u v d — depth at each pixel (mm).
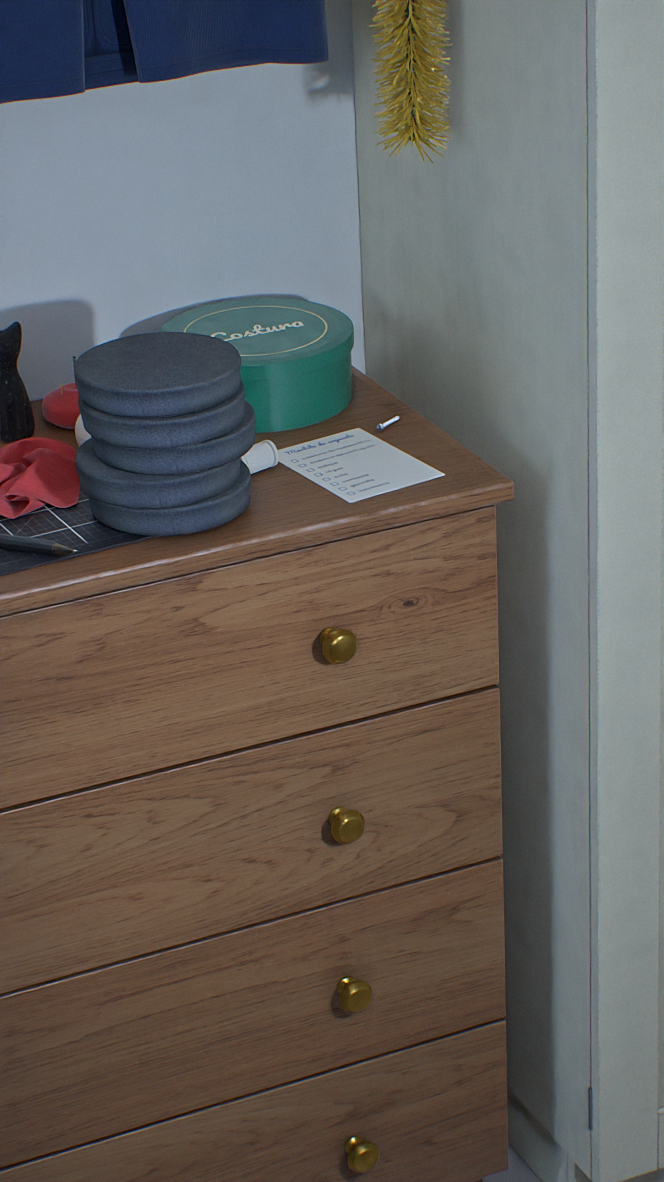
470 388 2765
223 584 2527
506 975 2995
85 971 2627
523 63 2516
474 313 2720
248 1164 2789
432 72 2636
